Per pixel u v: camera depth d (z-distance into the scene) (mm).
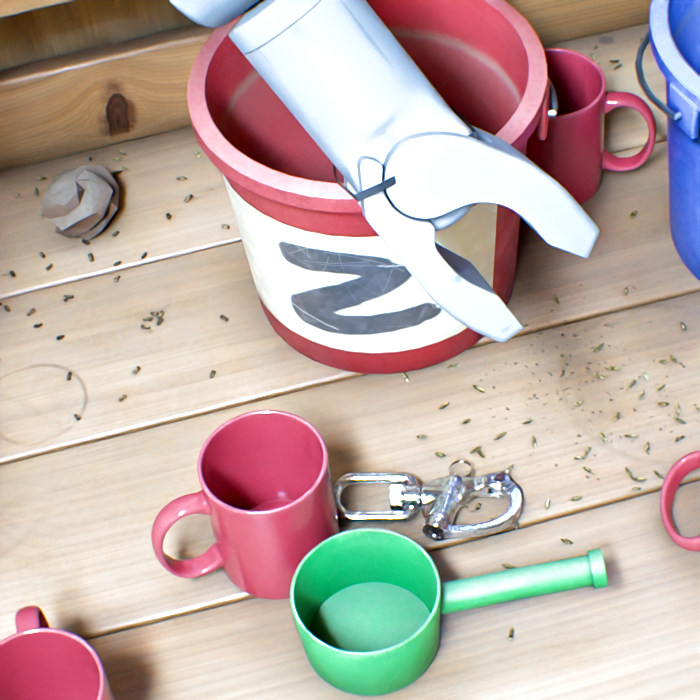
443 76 1219
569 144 1235
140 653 1059
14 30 1295
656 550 1077
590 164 1263
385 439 1156
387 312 1134
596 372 1179
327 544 1036
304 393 1189
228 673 1044
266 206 1083
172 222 1315
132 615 1079
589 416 1154
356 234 1070
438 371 1192
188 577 1074
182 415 1186
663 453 1128
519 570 1018
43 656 982
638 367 1179
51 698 1017
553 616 1052
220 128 1149
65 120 1348
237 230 1303
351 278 1107
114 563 1106
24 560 1114
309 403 1183
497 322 864
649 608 1049
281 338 1225
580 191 1277
